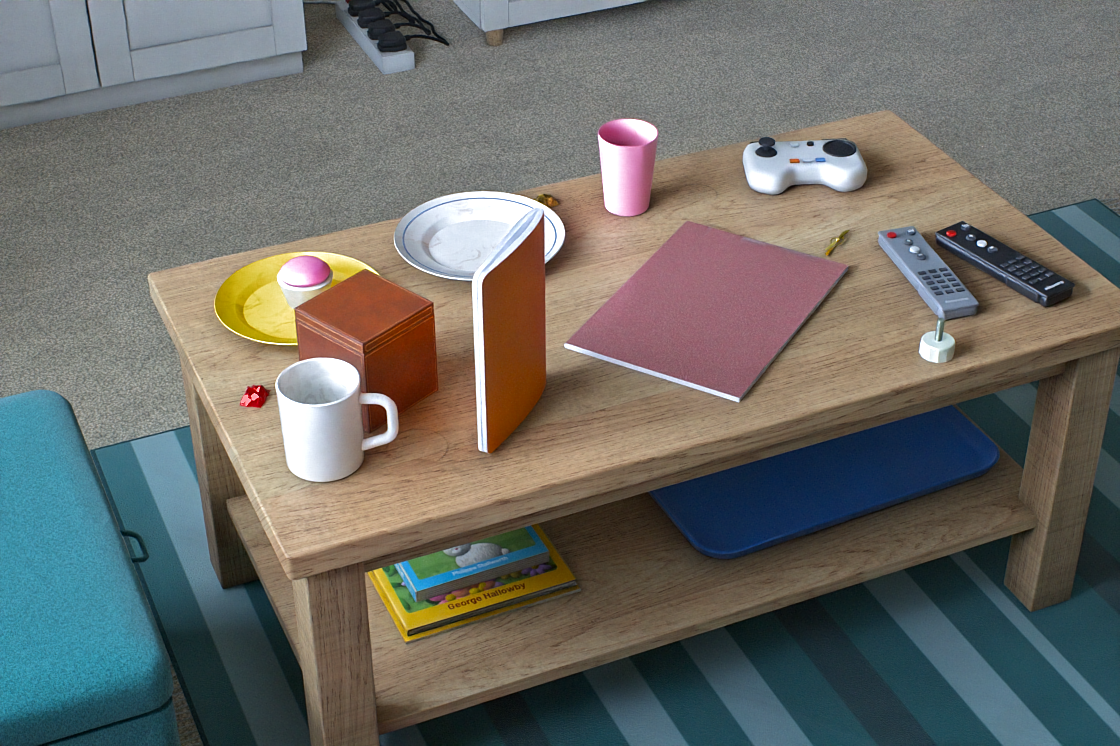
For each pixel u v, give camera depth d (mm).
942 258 2163
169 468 2541
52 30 3270
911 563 2182
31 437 1985
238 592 2335
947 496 2264
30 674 1697
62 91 3330
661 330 2031
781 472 2298
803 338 2029
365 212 3117
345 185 3192
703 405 1928
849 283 2120
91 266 2980
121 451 2573
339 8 3715
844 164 2283
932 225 2225
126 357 2770
